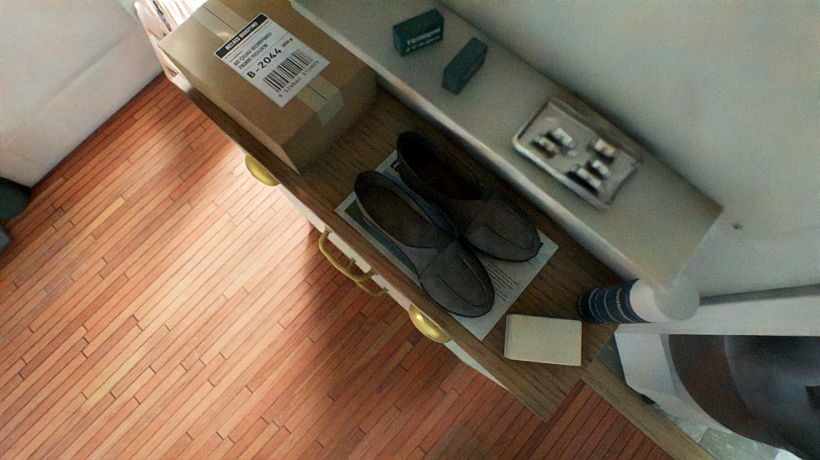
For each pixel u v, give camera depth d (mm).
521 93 358
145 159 1647
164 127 1688
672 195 332
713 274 435
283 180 638
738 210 320
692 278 470
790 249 333
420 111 660
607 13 272
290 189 634
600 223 325
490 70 365
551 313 582
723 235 379
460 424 1374
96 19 1402
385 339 1452
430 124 671
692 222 325
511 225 567
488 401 1394
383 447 1353
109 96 1631
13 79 1312
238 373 1417
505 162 340
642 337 1260
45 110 1460
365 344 1447
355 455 1346
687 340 984
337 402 1393
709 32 233
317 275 1516
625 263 324
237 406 1386
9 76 1296
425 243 591
